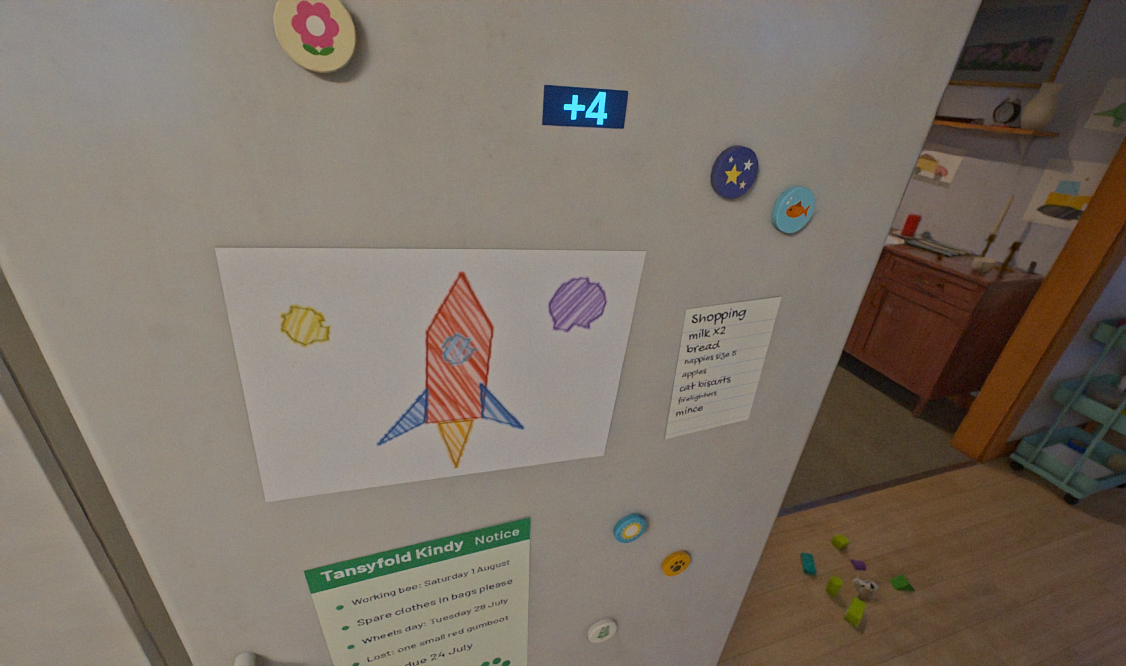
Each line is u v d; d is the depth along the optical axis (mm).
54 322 290
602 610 636
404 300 353
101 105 252
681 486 566
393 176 313
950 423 2700
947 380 2590
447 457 433
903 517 2064
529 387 426
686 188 386
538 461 471
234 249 301
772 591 1715
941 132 2824
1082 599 1776
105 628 491
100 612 480
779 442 588
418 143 309
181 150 271
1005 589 1791
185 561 397
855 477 2260
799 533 1950
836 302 505
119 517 497
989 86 2587
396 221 327
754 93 367
